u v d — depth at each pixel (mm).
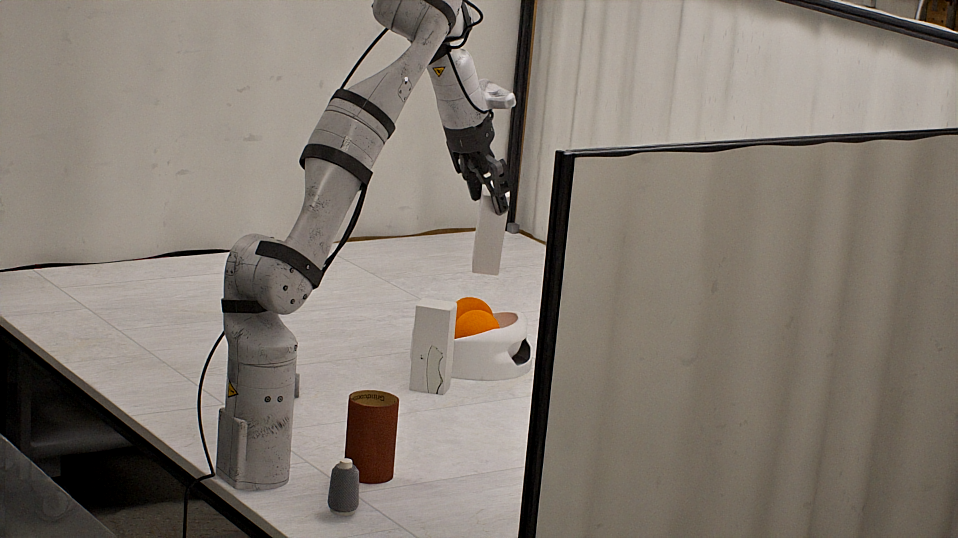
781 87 3629
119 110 3785
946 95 3311
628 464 2294
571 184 2170
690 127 3865
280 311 2780
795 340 2383
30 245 3774
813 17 3570
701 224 2241
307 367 3368
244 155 3952
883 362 2453
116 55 3755
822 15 3552
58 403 4892
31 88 3696
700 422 2331
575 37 4132
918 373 2519
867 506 2518
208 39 3861
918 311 2492
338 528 2749
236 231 3987
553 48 4172
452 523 2799
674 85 3866
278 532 2729
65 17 3689
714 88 3795
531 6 4188
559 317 2185
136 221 3861
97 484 4918
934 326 2508
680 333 2267
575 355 2204
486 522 2813
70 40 3704
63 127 3744
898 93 3409
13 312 3508
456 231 5371
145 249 3888
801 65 3598
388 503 2848
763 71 3688
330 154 2808
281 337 2828
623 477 2296
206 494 2920
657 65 3923
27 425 4555
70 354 3326
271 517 2765
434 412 3215
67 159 3763
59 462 4614
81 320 3499
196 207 3949
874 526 2544
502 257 4107
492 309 3764
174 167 3898
